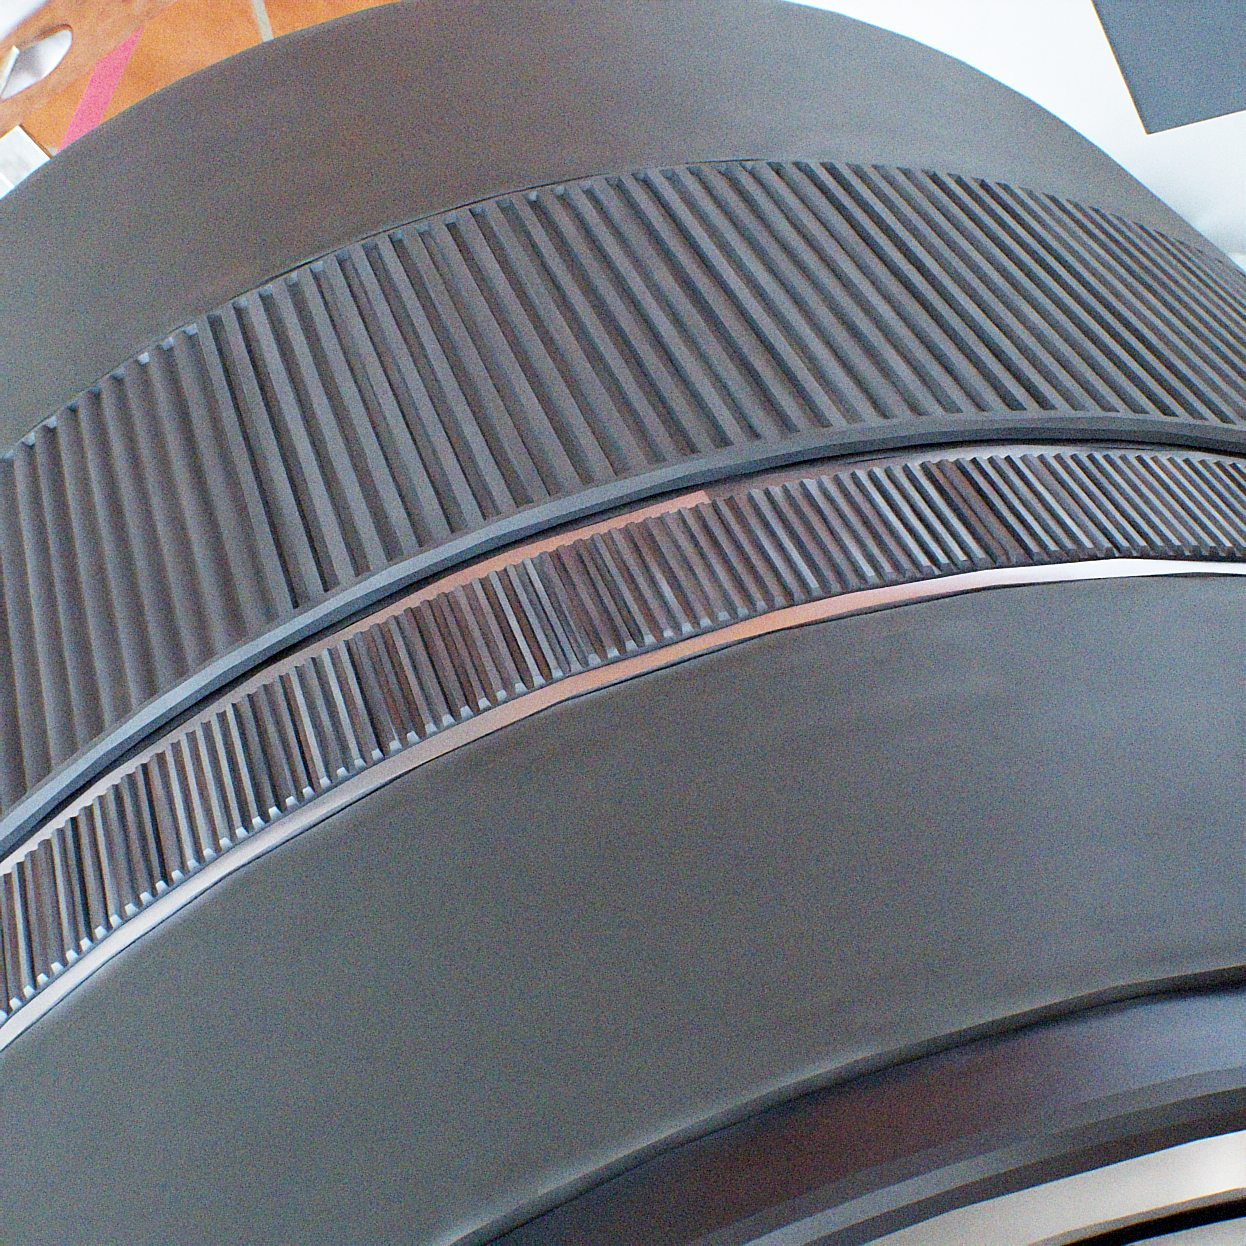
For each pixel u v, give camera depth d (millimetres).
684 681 87
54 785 97
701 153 124
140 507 109
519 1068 76
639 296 109
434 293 113
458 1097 76
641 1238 71
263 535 102
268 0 1723
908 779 81
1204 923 76
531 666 89
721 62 137
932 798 81
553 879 81
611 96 131
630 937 78
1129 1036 73
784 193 119
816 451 98
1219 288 123
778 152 125
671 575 92
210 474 108
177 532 106
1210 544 92
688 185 119
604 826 82
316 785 89
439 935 81
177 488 109
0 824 97
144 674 99
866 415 99
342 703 91
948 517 93
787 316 107
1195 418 103
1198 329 113
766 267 112
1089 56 500
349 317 114
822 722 84
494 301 112
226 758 92
